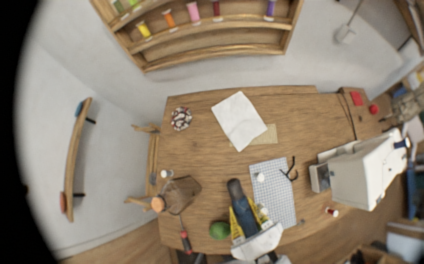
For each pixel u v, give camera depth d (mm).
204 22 226
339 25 228
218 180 383
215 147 435
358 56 326
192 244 267
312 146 426
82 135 236
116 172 443
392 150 113
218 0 181
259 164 405
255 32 289
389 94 1515
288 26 227
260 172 393
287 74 489
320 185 287
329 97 533
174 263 559
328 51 342
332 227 691
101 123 383
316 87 560
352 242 498
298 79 525
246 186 374
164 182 369
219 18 209
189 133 460
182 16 214
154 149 825
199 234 289
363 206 104
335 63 399
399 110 293
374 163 122
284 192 357
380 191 92
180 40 279
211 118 487
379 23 141
